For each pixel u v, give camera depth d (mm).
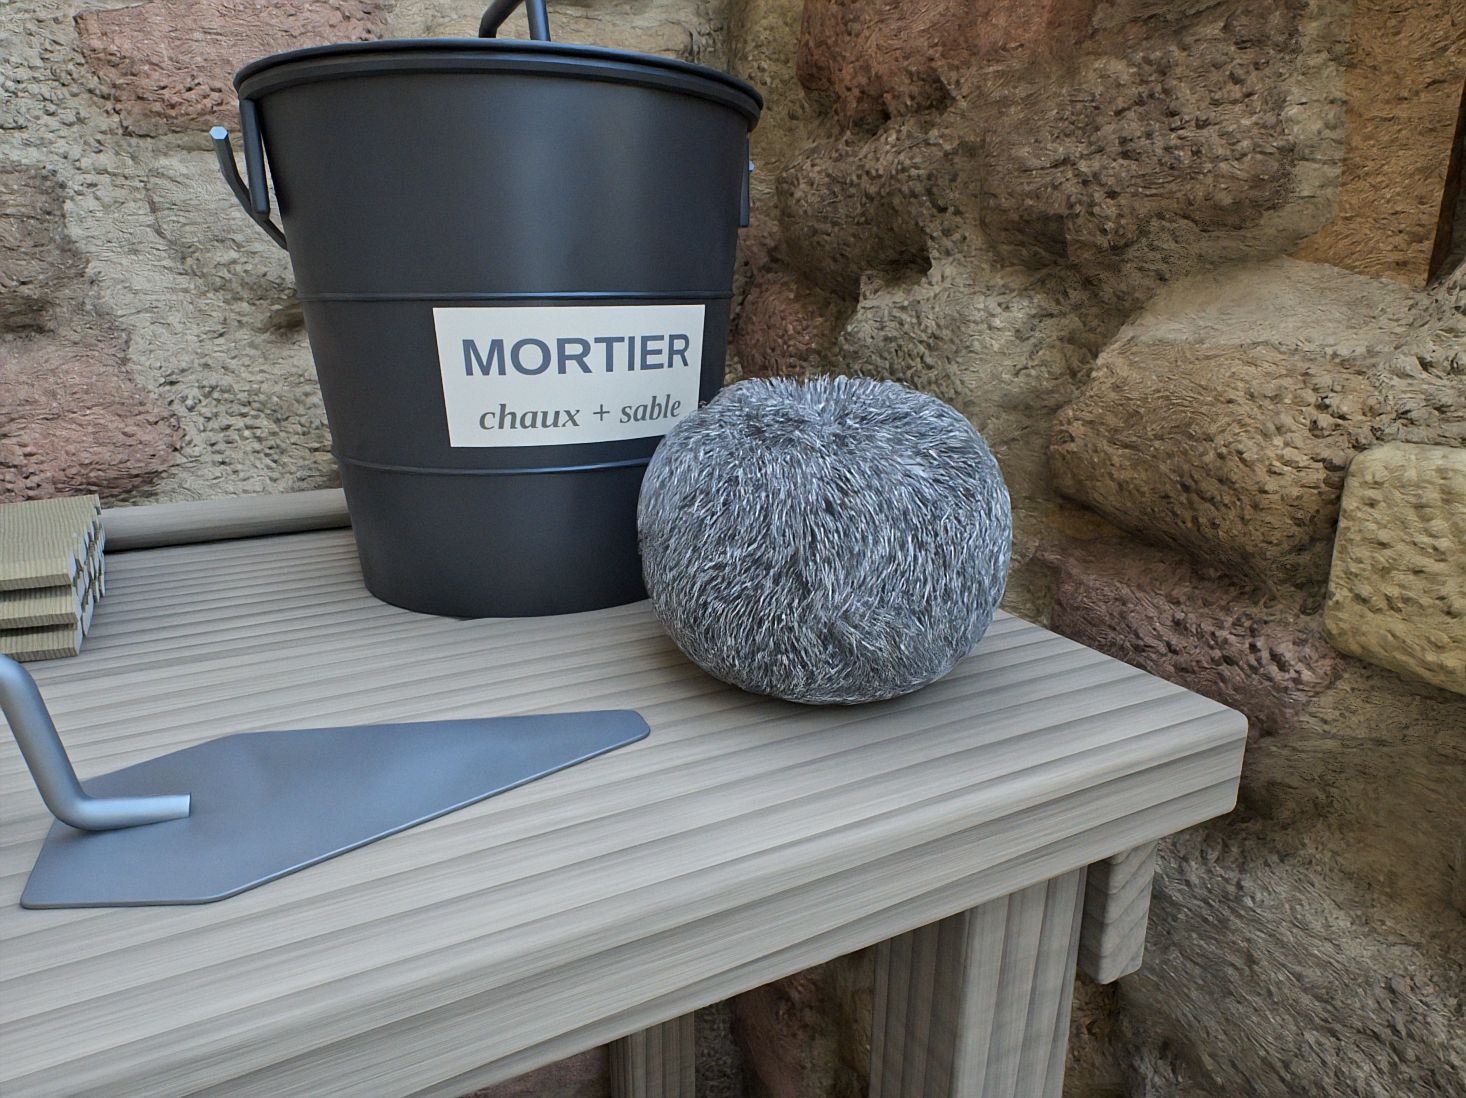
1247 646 331
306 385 553
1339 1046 323
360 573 435
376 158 316
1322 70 315
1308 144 318
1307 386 300
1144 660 383
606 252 336
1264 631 329
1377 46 303
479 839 223
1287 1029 342
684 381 377
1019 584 469
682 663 328
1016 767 256
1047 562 448
